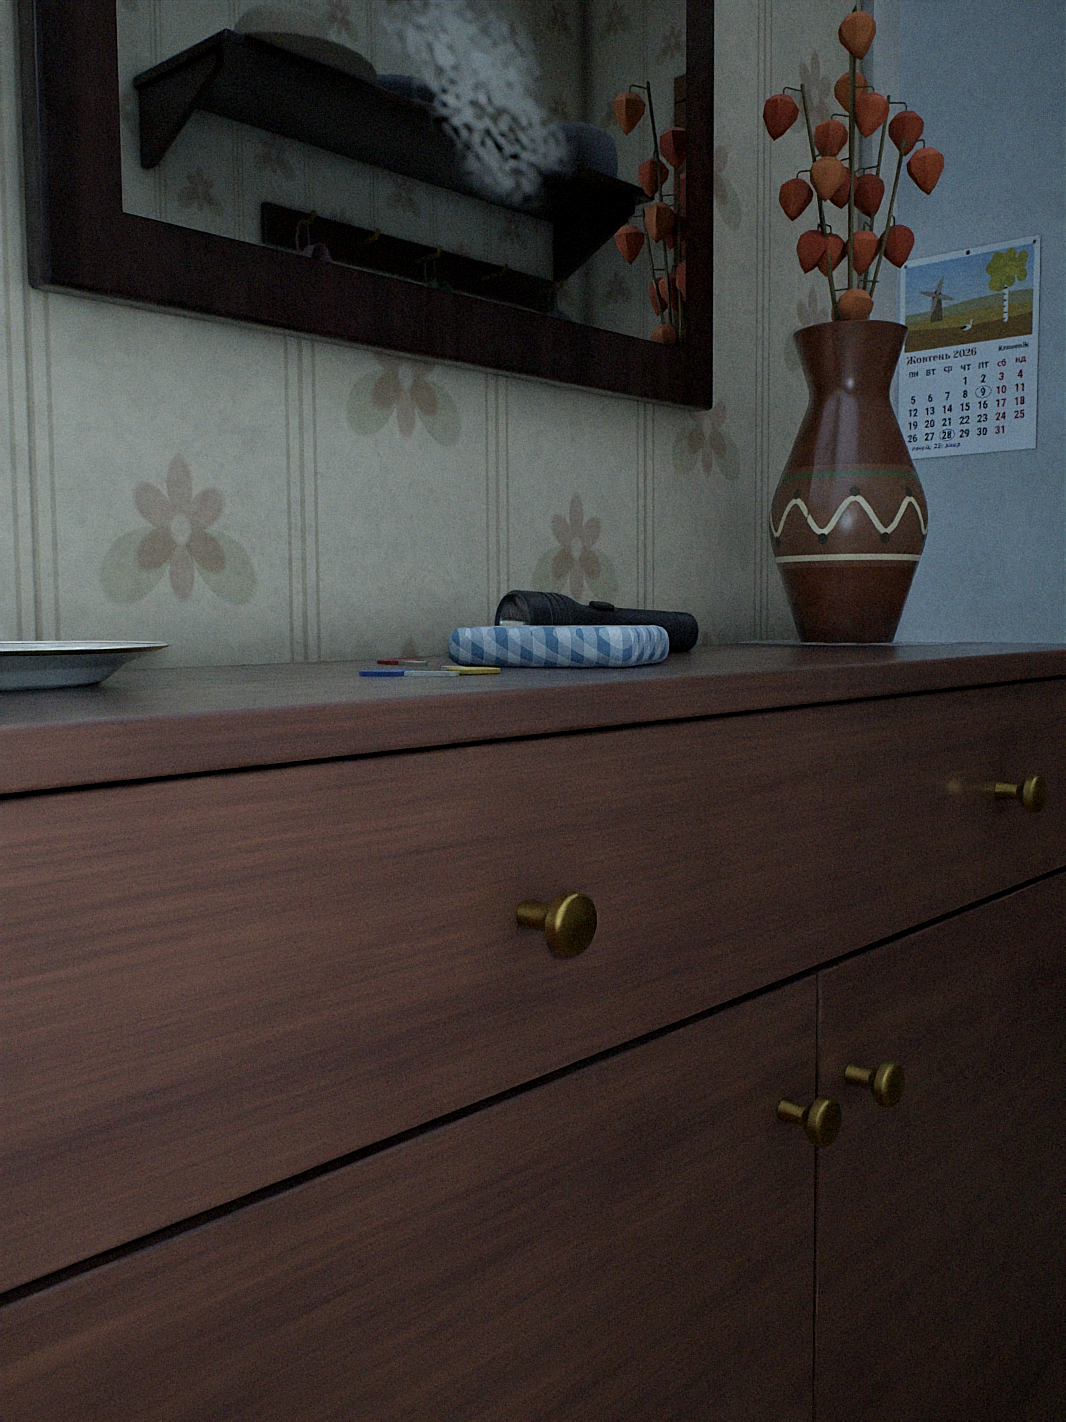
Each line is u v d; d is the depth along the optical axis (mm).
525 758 536
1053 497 2588
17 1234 382
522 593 859
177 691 519
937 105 2699
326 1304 471
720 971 651
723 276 1140
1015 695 909
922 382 2756
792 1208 715
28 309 678
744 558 1186
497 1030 531
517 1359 550
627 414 1050
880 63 1303
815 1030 724
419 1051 499
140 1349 415
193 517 757
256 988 441
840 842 735
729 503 1164
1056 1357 1033
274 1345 454
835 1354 760
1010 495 2646
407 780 488
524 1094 547
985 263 2649
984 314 2657
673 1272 633
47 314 686
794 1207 716
